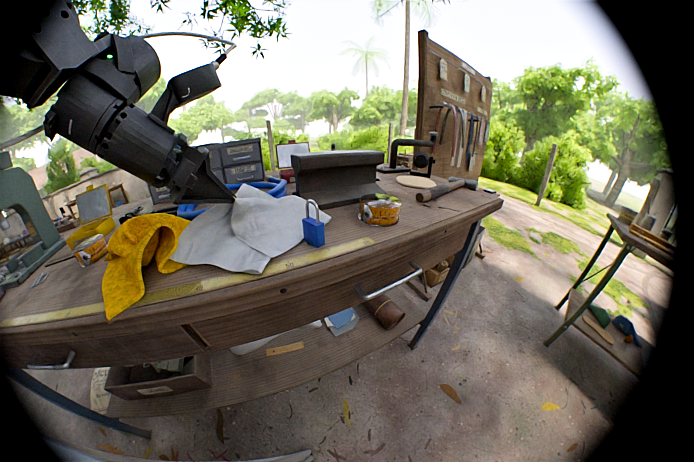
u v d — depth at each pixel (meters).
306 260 0.196
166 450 0.300
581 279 0.548
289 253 0.209
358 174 0.362
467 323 0.837
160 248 0.185
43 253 0.154
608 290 0.579
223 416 0.494
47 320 0.070
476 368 0.599
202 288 0.155
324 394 0.617
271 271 0.180
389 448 0.396
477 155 1.108
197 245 0.209
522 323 0.721
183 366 0.464
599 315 0.352
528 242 1.466
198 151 0.134
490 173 4.634
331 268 0.190
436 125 0.788
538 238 1.512
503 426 0.329
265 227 0.252
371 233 0.243
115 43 0.056
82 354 0.113
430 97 0.721
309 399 0.598
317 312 0.260
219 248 0.201
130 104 0.093
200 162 0.140
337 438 0.451
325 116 16.542
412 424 0.462
